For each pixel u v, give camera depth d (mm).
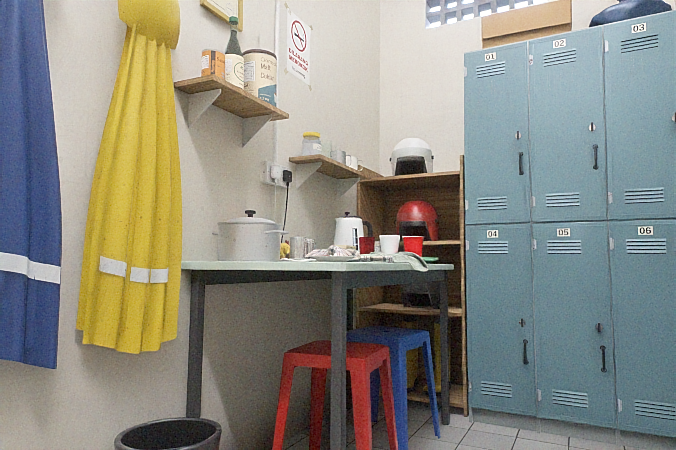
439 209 2877
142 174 1335
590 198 2115
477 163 2341
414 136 2987
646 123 2046
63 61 1202
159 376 1437
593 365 2065
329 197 2444
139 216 1325
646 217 2020
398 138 3033
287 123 2108
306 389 2188
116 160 1266
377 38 3104
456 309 2591
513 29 2388
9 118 1021
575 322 2106
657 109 2033
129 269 1303
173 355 1487
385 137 3073
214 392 1646
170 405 1473
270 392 1938
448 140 2890
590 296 2088
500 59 2330
